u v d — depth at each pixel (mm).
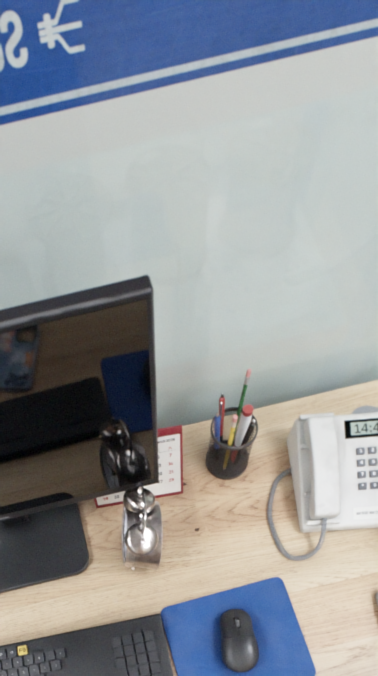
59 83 403
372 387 836
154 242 555
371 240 619
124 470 642
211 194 518
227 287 637
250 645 693
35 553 778
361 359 834
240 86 433
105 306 390
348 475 751
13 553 780
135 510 657
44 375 446
